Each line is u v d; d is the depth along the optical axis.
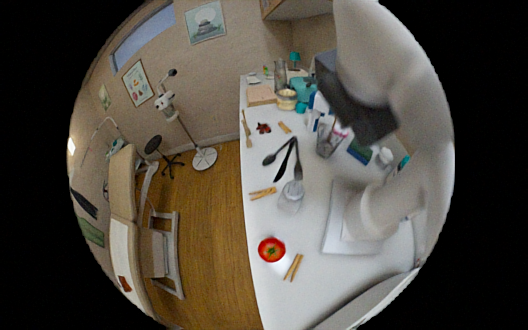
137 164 1.562
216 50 0.817
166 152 1.707
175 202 1.234
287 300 0.131
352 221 0.185
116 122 0.920
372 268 0.120
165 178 1.479
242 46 0.835
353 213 0.189
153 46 0.501
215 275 0.725
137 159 1.673
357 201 0.191
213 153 1.620
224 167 1.496
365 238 0.151
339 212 0.236
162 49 0.590
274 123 0.486
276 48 0.884
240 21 0.608
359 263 0.149
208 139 1.684
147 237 0.602
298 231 0.242
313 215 0.260
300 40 0.692
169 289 0.444
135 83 0.711
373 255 0.145
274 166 0.361
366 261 0.144
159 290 0.397
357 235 0.169
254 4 0.453
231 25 0.629
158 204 1.214
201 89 1.115
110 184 0.503
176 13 0.302
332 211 0.241
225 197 1.249
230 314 0.402
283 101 0.503
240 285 0.665
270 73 1.003
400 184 0.091
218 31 0.652
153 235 0.689
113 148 0.991
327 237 0.207
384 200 0.122
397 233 0.146
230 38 0.744
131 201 0.490
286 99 0.488
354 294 0.086
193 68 0.902
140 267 0.282
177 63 0.795
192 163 1.572
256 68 1.046
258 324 0.306
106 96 0.497
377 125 0.086
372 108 0.087
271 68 1.061
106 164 0.858
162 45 0.552
